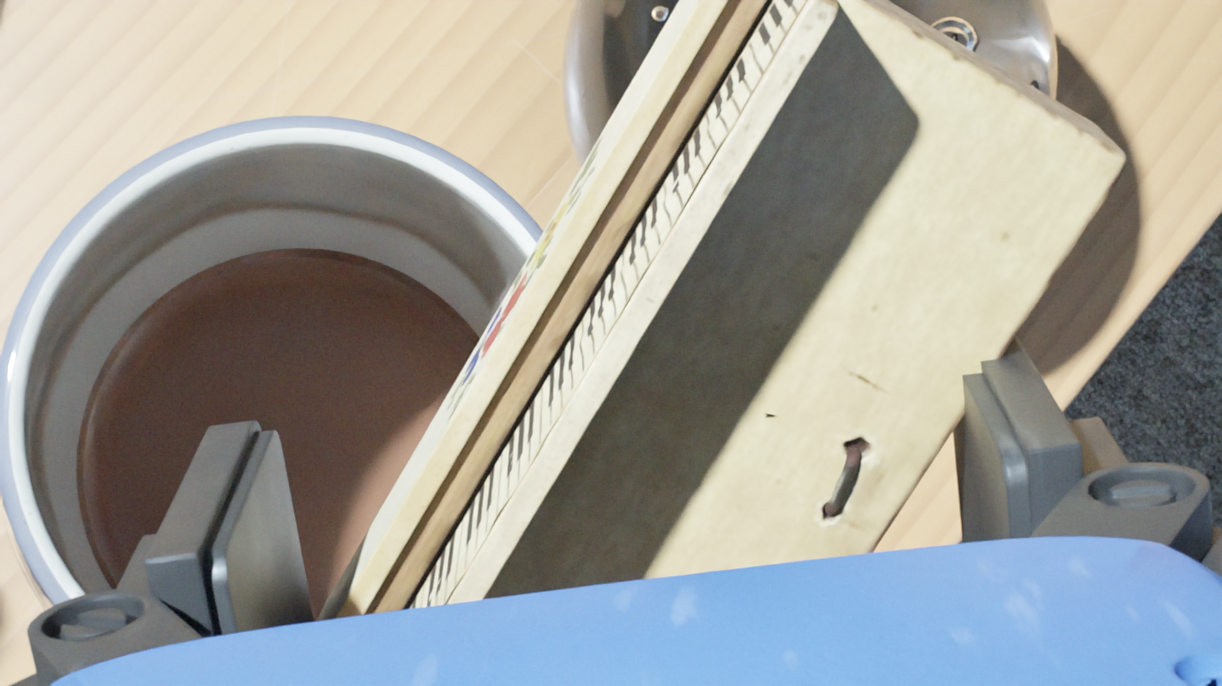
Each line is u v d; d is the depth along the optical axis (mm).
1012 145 224
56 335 333
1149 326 1085
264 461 236
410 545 237
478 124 393
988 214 227
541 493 216
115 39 385
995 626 158
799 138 224
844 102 223
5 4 384
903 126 224
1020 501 209
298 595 245
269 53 389
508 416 233
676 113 224
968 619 160
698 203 208
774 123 224
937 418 233
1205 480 200
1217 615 159
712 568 238
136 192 293
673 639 162
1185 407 1081
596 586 179
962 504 246
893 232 227
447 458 233
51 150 381
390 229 355
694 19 219
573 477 235
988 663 152
